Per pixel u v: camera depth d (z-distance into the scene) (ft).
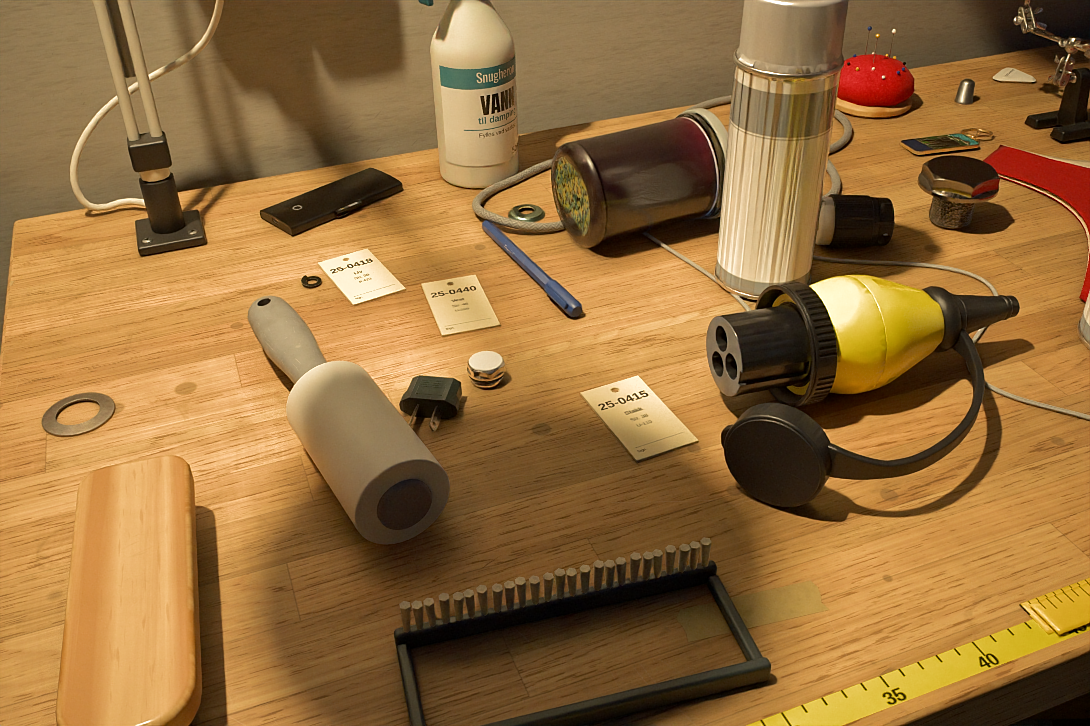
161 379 2.101
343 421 1.711
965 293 2.308
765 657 1.451
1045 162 2.844
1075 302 2.267
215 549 1.698
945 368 2.073
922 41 3.607
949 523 1.711
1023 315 2.228
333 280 2.405
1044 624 1.527
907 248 2.483
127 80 2.727
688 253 2.485
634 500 1.774
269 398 2.039
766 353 1.849
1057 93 3.305
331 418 1.728
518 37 3.059
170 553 1.520
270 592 1.618
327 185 2.777
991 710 1.479
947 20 3.596
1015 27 3.724
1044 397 1.987
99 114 2.628
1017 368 2.068
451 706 1.437
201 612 1.587
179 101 2.805
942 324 1.953
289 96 2.907
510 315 2.272
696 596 1.593
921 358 1.959
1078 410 1.952
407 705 1.417
